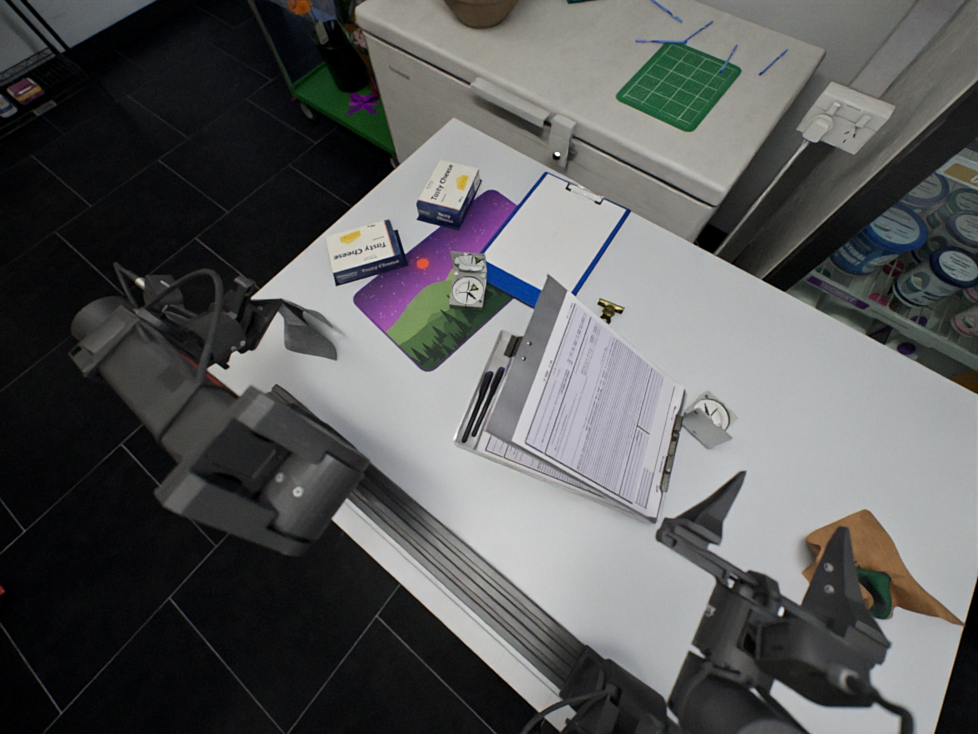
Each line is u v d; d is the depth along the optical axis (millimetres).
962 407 691
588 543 620
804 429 681
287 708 1252
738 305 773
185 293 1837
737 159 939
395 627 1329
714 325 758
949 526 620
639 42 1110
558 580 602
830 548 353
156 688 1277
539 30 1138
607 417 554
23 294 1850
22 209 2044
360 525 638
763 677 298
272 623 1339
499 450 674
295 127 2239
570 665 537
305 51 2494
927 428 678
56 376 1691
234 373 737
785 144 1397
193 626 1341
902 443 669
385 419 700
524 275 800
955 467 653
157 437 281
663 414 624
